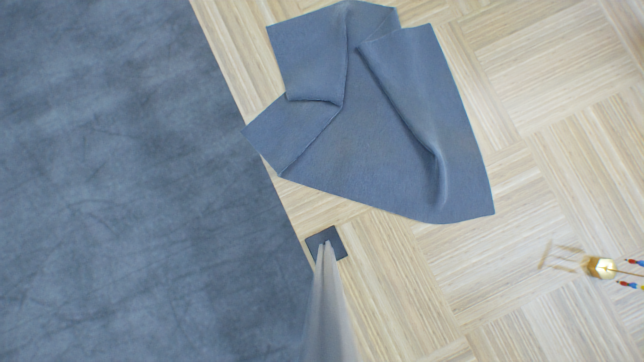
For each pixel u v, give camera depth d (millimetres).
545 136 537
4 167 1402
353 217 524
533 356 499
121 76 1444
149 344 1318
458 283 512
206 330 1323
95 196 1386
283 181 531
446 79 545
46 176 1396
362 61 550
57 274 1351
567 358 499
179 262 1353
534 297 509
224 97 1431
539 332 503
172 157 1402
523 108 542
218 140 1409
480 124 540
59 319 1331
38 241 1366
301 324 1323
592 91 545
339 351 108
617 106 542
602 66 550
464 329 504
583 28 557
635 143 535
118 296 1340
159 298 1338
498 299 509
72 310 1334
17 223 1375
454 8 563
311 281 1342
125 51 1457
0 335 1325
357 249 518
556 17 560
